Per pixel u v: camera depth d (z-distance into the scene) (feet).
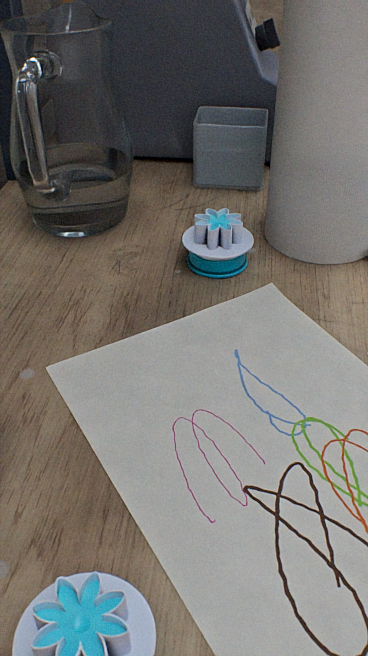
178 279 1.783
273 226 1.883
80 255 1.890
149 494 1.187
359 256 1.854
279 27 4.346
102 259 1.871
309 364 1.484
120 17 2.115
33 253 1.901
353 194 1.697
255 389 1.417
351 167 1.644
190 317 1.633
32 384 1.436
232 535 1.115
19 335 1.581
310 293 1.725
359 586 1.035
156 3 2.072
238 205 2.150
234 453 1.267
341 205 1.715
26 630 0.897
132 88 2.267
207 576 1.052
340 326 1.606
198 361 1.495
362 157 1.630
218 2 2.045
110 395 1.403
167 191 2.240
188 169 2.393
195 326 1.604
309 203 1.735
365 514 1.148
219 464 1.245
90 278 1.789
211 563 1.071
